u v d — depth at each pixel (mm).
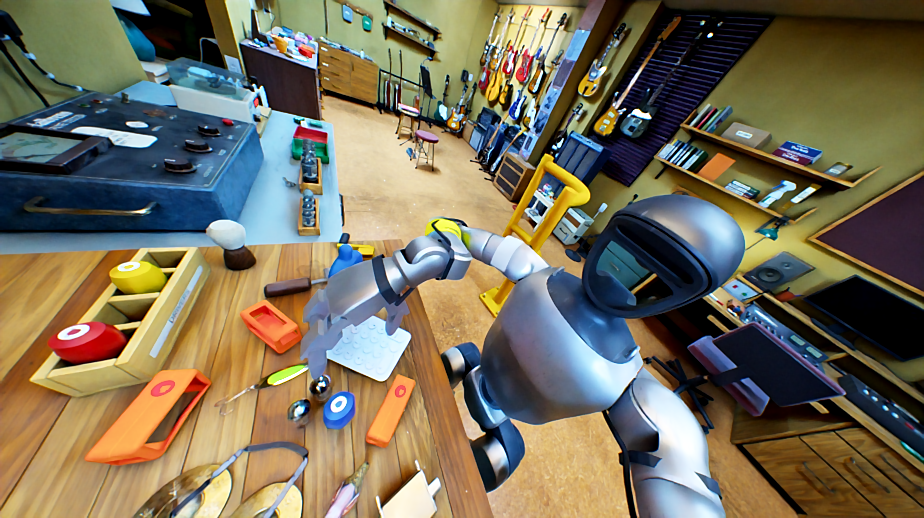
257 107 802
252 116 744
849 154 1501
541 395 310
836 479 1226
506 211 3104
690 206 188
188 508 203
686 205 190
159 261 319
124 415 206
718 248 167
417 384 356
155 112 496
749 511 1261
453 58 4627
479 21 4401
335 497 225
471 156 4488
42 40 498
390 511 234
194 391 263
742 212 1914
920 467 1032
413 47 4206
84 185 331
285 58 1791
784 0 1566
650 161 2446
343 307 230
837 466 1221
